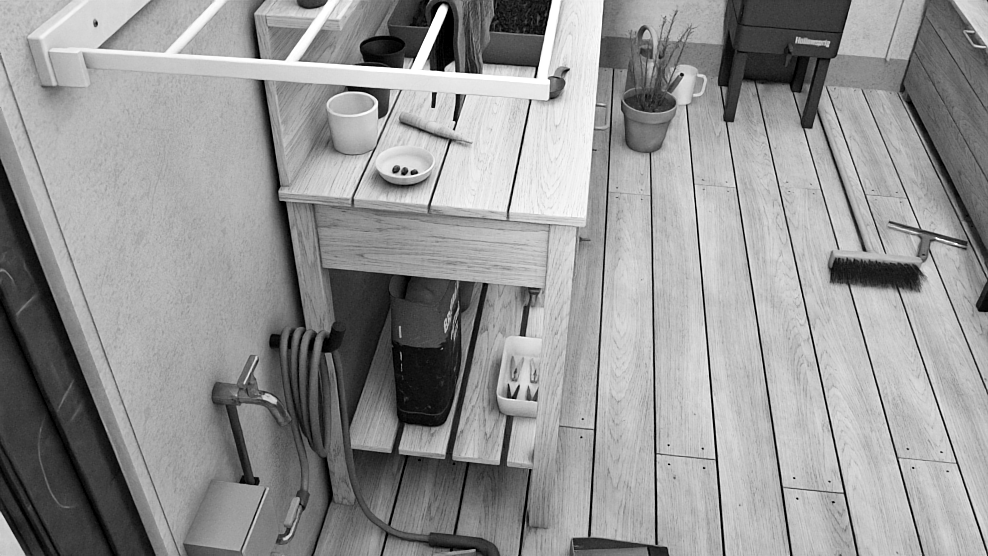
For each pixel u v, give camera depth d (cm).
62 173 85.4
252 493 129.1
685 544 194.5
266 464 155.3
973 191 285.2
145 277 104.6
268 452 155.8
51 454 93.5
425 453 186.0
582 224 142.1
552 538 195.2
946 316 255.3
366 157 154.1
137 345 104.1
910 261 265.1
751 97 357.7
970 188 287.7
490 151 156.4
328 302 164.6
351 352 211.0
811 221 291.0
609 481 207.6
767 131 336.7
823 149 327.1
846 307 257.6
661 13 358.5
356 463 210.3
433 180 148.8
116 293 98.1
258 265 143.0
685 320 252.0
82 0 84.1
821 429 221.0
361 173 150.4
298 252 155.3
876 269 262.7
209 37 116.2
